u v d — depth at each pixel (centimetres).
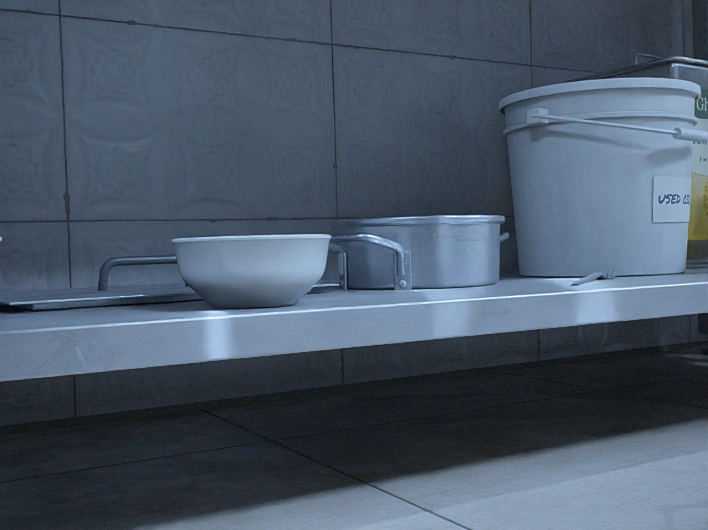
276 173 141.2
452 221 94.3
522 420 118.8
